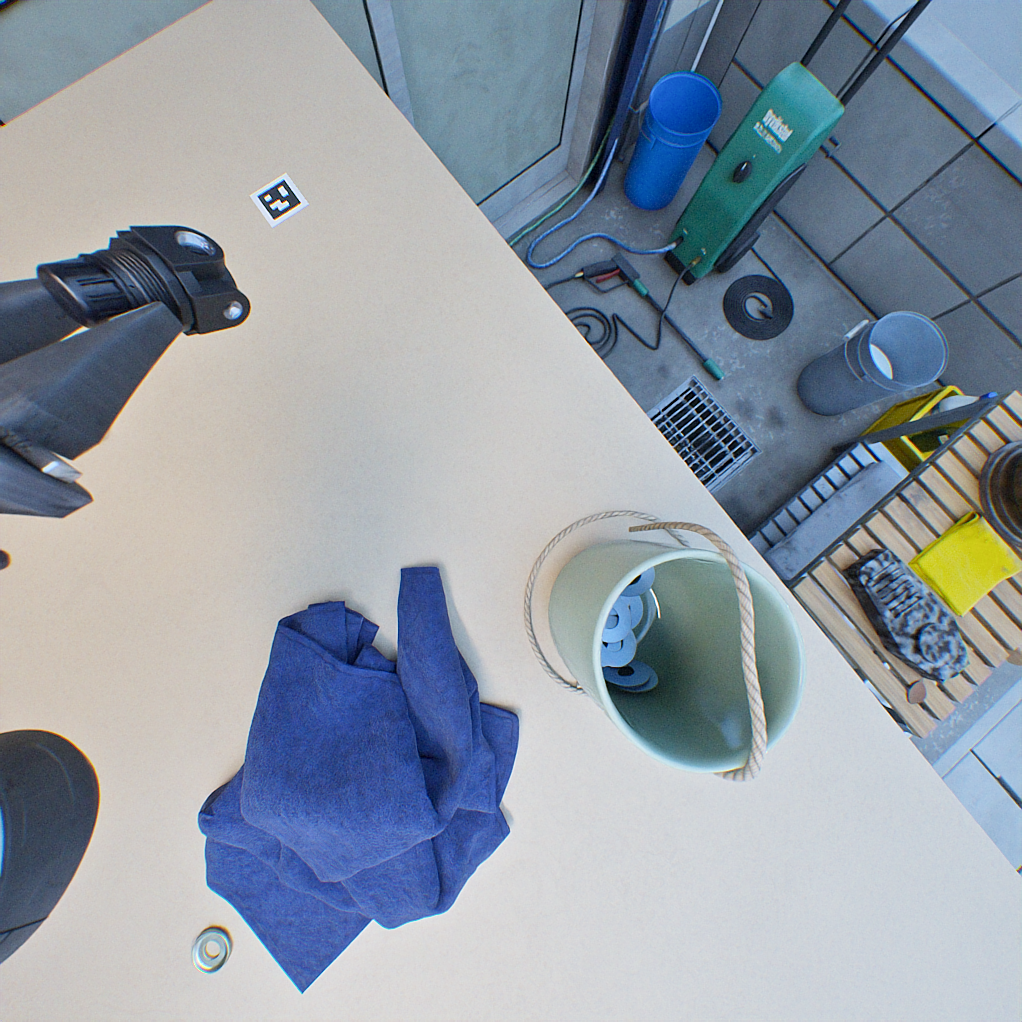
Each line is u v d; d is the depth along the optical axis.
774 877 0.326
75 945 0.320
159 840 0.329
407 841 0.261
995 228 0.937
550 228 1.274
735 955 0.319
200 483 0.365
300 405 0.374
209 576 0.355
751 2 1.027
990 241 0.956
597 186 1.217
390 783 0.271
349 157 0.406
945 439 1.095
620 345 1.243
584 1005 0.315
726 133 1.265
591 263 1.276
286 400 0.375
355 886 0.295
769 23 1.025
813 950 0.319
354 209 0.399
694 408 1.219
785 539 1.043
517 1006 0.315
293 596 0.353
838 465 1.080
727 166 0.950
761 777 0.335
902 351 1.072
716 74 1.187
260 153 0.406
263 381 0.377
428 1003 0.315
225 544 0.358
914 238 1.066
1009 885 0.325
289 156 0.406
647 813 0.332
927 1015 0.314
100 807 0.332
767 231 1.290
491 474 0.366
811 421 1.213
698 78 1.078
